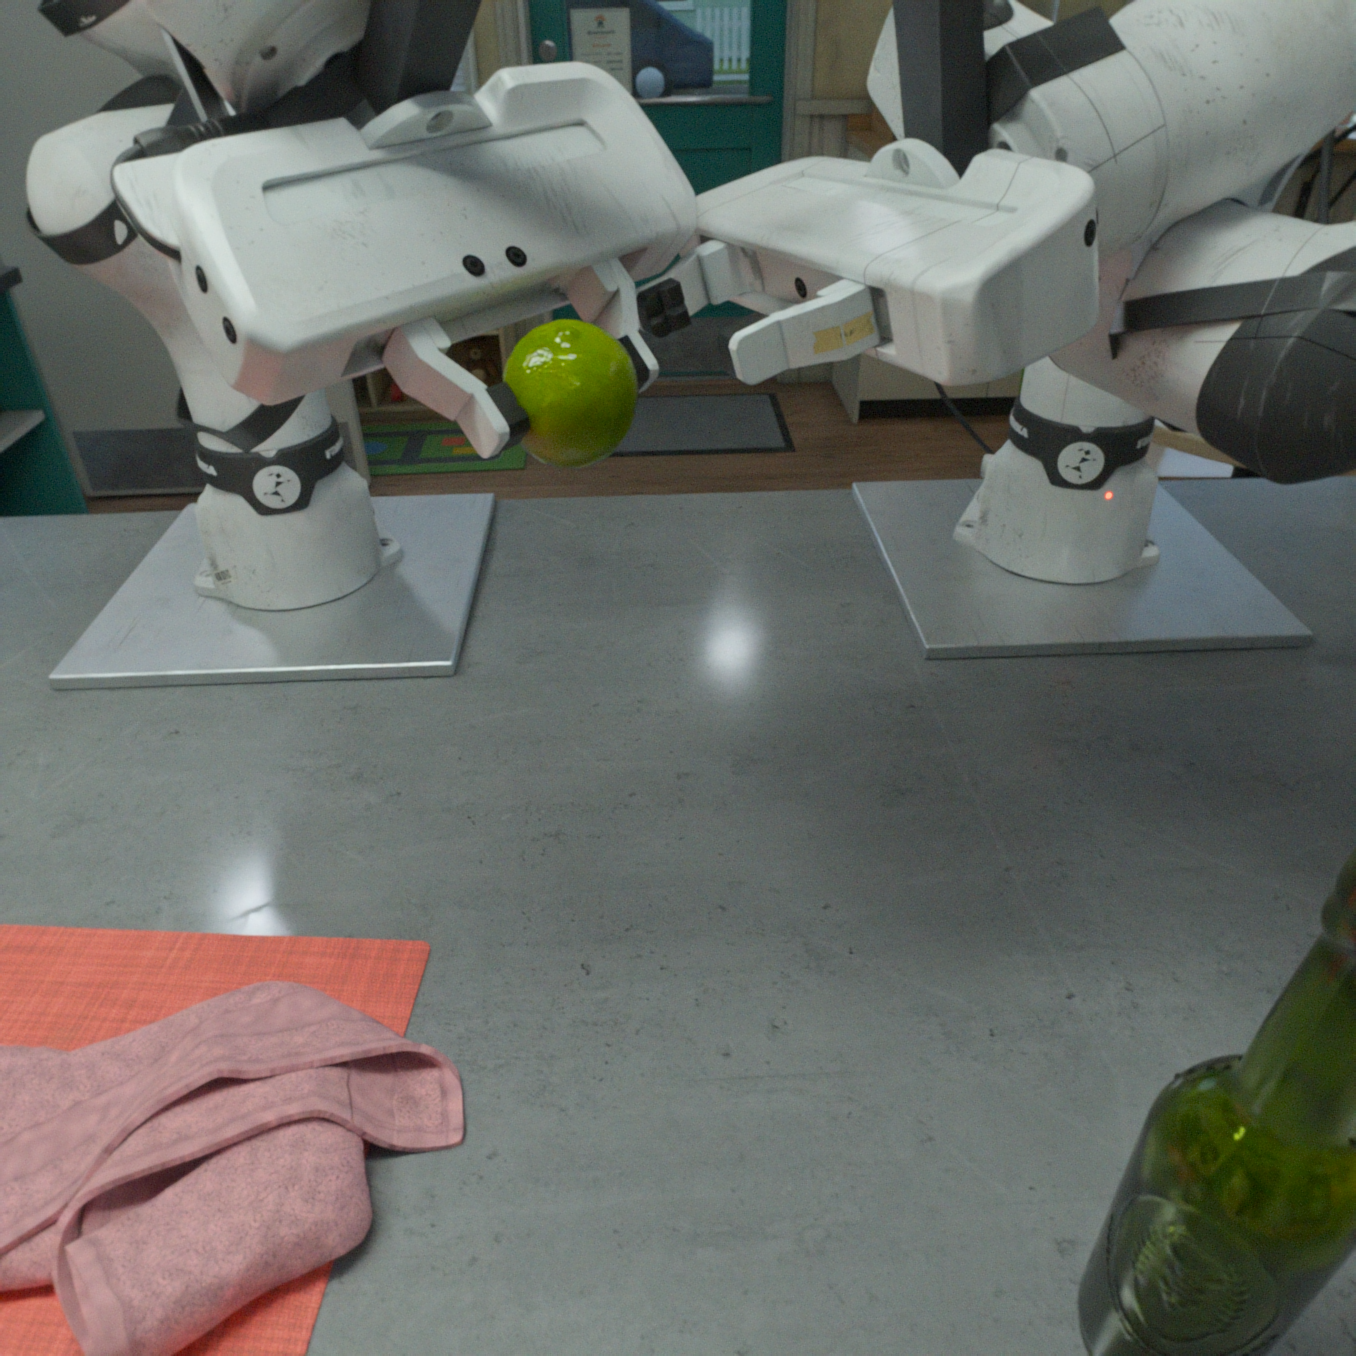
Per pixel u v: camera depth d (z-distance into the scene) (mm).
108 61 2593
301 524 872
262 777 731
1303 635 841
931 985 572
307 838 678
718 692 808
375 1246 458
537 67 374
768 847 665
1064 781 714
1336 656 837
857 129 3563
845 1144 495
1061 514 891
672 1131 502
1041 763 730
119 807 706
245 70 335
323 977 581
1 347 2045
